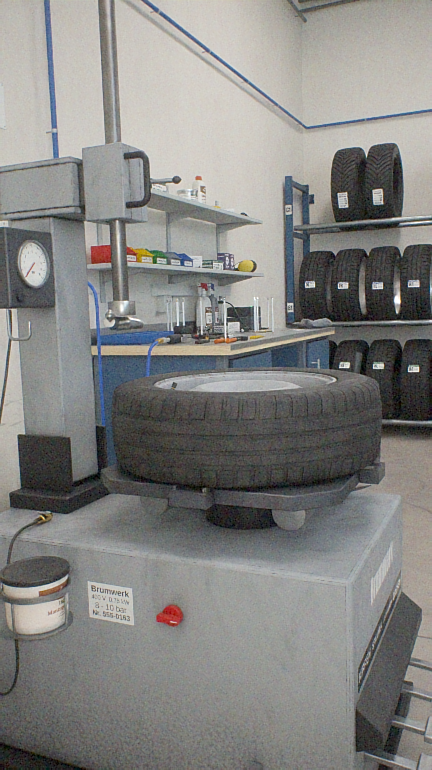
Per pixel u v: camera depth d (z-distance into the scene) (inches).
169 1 137.14
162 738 54.82
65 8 106.14
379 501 64.89
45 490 66.89
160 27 133.95
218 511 58.91
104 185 61.30
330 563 49.92
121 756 56.80
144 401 52.04
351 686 47.67
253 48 180.20
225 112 164.04
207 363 103.96
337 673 47.82
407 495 142.29
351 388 52.67
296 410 49.16
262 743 51.04
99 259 109.97
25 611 50.36
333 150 219.01
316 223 224.21
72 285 66.53
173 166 140.07
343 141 217.36
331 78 216.48
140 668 54.86
